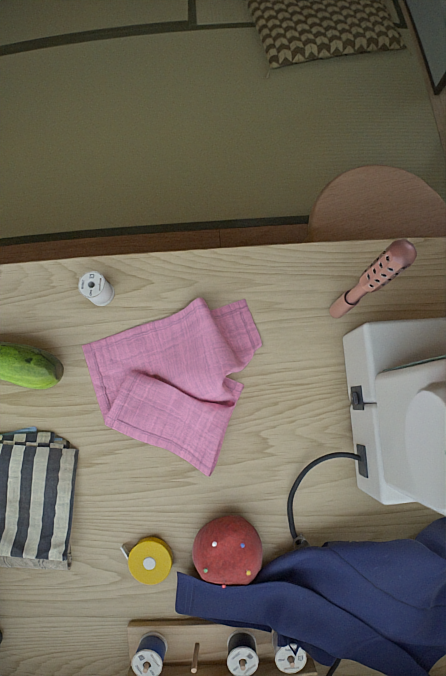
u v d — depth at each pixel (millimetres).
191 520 421
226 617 387
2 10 1430
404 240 276
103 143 1300
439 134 1289
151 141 1298
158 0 1410
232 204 1255
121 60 1360
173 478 429
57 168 1288
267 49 1311
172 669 377
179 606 394
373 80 1330
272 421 437
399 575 344
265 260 468
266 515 421
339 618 376
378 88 1324
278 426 436
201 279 465
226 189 1264
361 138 1289
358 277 463
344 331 453
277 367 447
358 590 355
